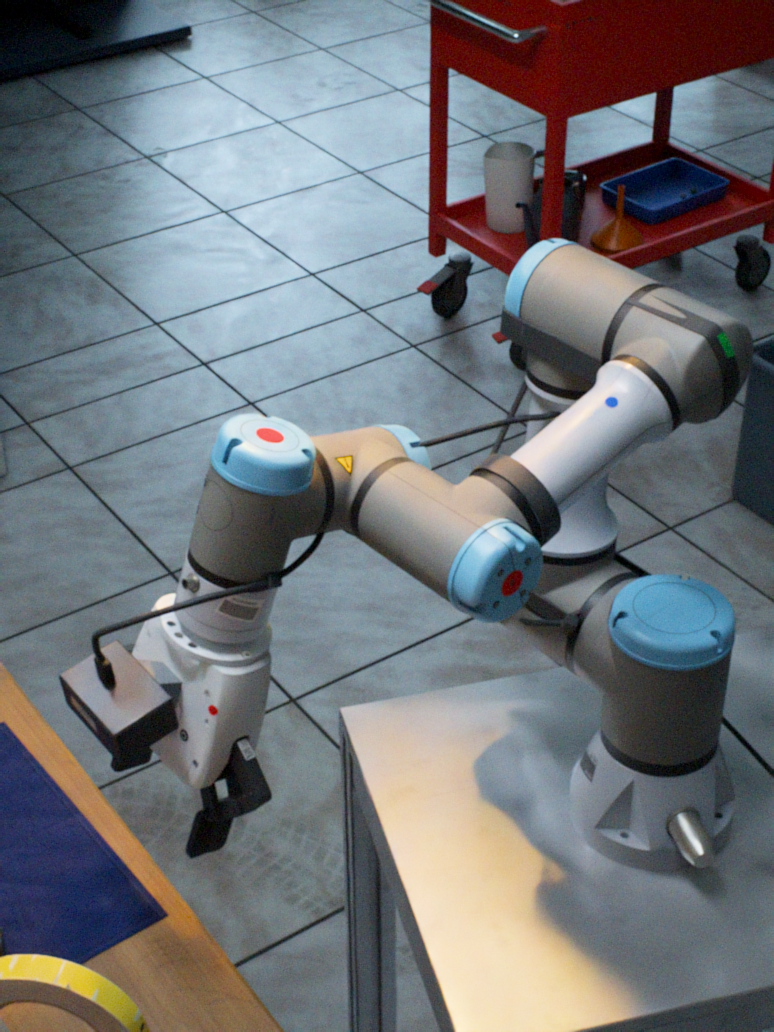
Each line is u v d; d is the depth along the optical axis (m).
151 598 2.837
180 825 2.409
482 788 1.342
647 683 1.191
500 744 1.383
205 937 1.163
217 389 3.391
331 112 4.571
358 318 3.628
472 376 3.427
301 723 2.582
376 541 1.054
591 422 1.060
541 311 1.154
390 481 1.051
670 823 1.247
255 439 1.017
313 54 4.932
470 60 3.225
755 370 2.893
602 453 1.059
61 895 1.194
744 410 2.957
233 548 1.032
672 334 1.084
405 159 4.319
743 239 3.636
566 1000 1.172
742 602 2.819
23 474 3.144
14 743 1.321
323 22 5.155
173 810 2.433
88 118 4.545
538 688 1.439
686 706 1.198
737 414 3.302
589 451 1.054
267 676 1.093
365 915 1.521
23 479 3.130
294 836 2.390
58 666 2.695
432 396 3.364
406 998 2.159
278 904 2.288
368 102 4.628
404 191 4.156
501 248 3.457
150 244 3.924
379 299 3.699
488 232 3.517
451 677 2.668
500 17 3.102
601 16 3.010
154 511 3.044
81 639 2.750
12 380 3.424
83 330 3.592
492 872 1.269
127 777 2.490
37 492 3.096
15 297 3.715
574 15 2.971
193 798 2.452
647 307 1.103
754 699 1.426
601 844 1.277
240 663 1.076
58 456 3.197
